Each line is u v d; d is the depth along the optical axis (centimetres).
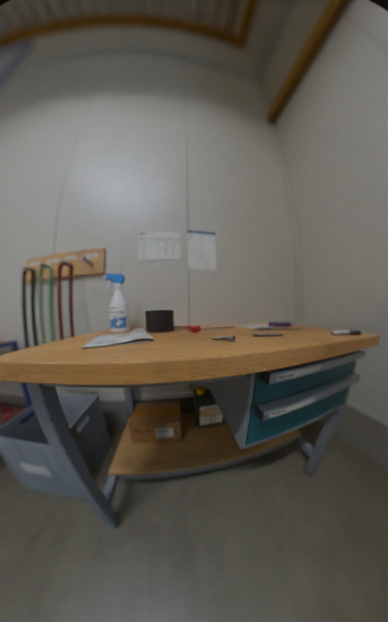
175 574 18.4
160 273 82.3
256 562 20.1
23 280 59.2
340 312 72.5
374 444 42.9
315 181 66.8
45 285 69.0
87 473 28.4
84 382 17.2
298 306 104.2
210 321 92.0
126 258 77.3
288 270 98.1
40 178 54.2
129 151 64.1
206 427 75.7
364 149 29.5
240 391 32.1
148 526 33.5
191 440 66.1
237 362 21.0
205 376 20.3
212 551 25.3
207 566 20.7
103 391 85.2
